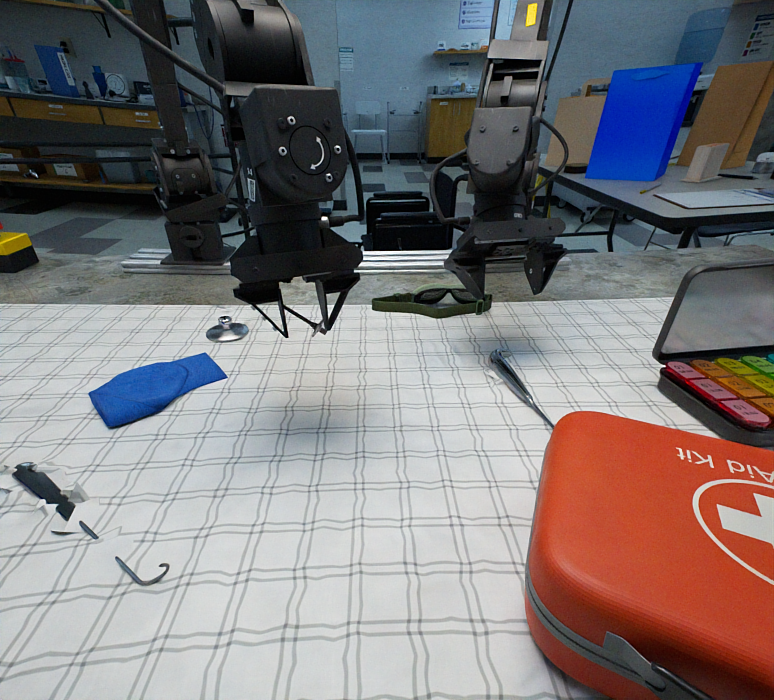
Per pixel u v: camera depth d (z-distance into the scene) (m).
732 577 0.277
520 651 0.319
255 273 0.390
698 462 0.350
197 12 0.392
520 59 0.585
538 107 0.562
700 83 4.249
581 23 4.303
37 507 0.421
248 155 0.397
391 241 2.026
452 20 7.413
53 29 4.233
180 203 0.874
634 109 1.872
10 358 0.645
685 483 0.333
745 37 4.444
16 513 0.423
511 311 0.785
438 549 0.380
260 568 0.367
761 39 4.458
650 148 1.881
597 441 0.366
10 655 0.327
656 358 0.575
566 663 0.294
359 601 0.344
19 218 4.211
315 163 0.349
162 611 0.343
